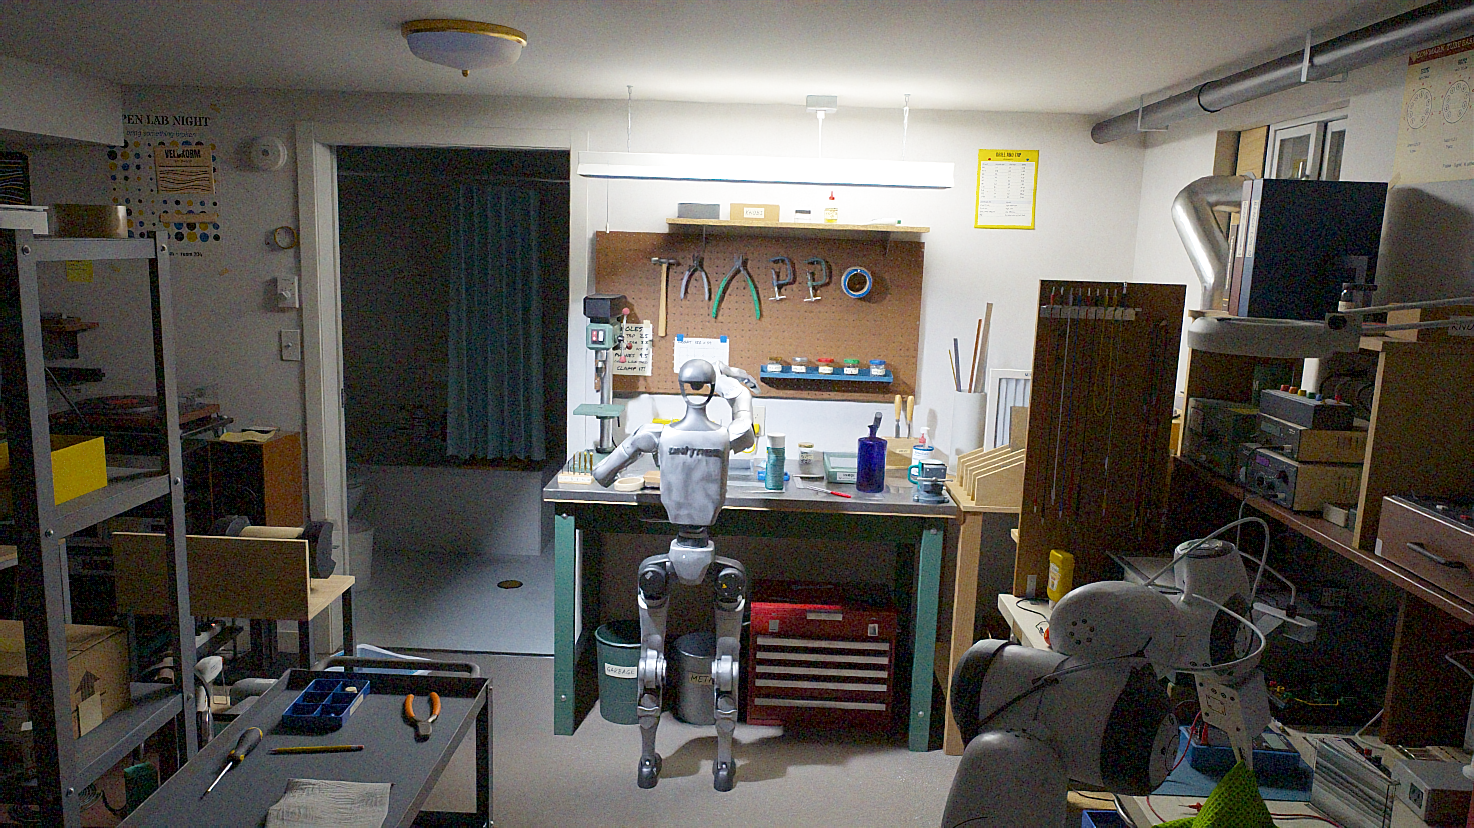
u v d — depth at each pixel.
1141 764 0.931
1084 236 3.781
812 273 3.810
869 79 3.098
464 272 5.220
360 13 2.393
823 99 3.468
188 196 3.853
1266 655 2.145
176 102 3.798
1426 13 1.839
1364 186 2.203
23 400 1.371
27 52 3.138
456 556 5.423
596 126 3.767
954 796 0.955
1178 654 1.102
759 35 2.489
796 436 3.939
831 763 3.403
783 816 3.080
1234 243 2.450
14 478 1.390
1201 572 1.317
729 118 3.748
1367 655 2.135
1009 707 0.999
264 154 3.781
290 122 3.797
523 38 2.556
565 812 3.061
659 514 3.427
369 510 5.469
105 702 1.664
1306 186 2.206
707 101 3.723
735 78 3.168
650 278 3.831
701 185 3.791
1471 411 1.757
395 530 5.484
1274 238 2.226
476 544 5.483
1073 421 2.572
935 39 2.464
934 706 3.851
